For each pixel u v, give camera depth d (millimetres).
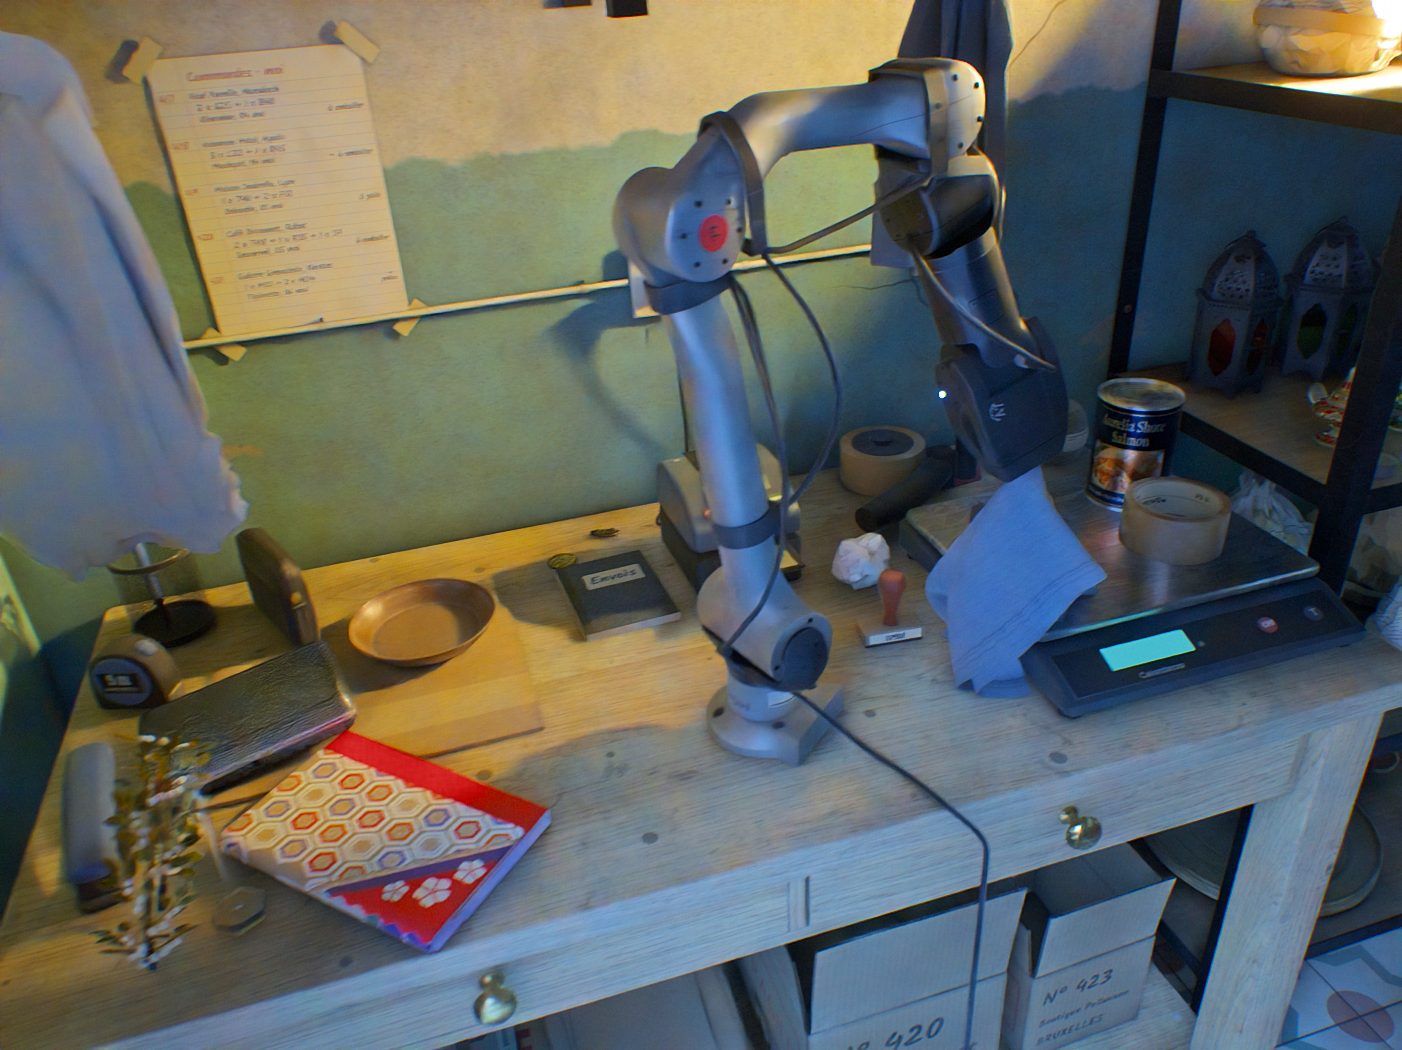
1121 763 878
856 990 1103
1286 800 1052
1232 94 1150
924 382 1372
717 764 903
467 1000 834
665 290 720
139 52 962
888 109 744
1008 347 805
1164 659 949
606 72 1088
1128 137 1297
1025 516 934
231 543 1199
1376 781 1796
